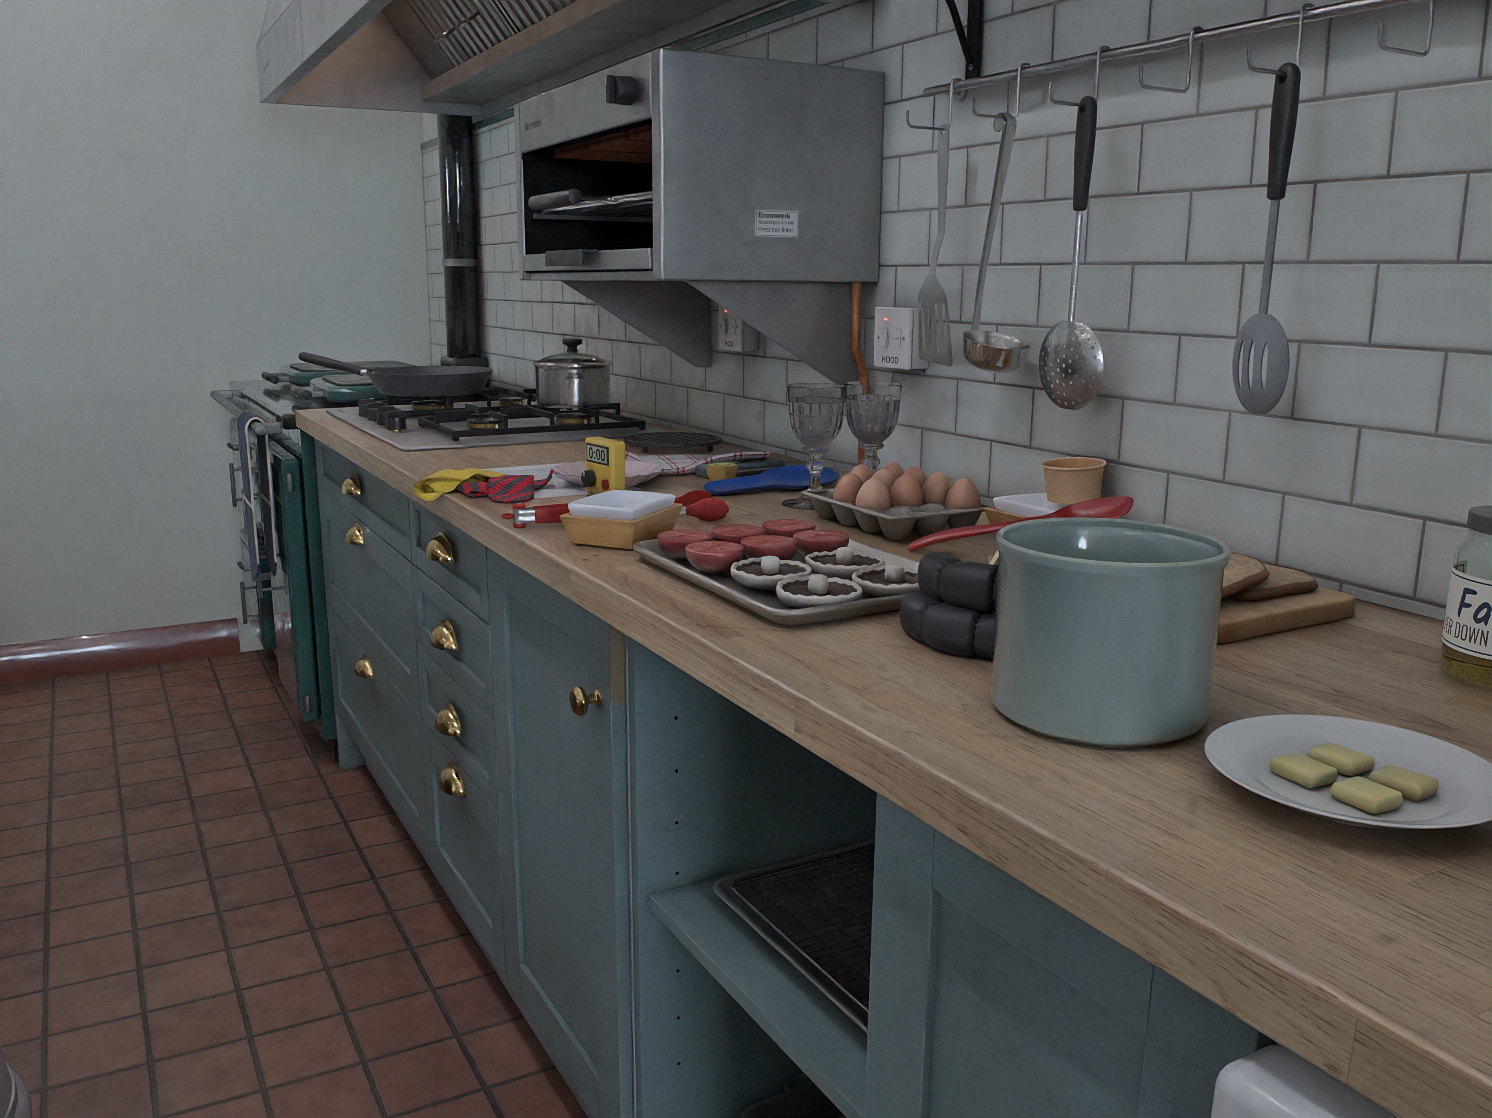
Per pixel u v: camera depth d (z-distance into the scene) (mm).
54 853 2562
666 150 1593
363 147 3848
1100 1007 709
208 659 3903
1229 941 559
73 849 2582
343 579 2753
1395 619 1096
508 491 1690
